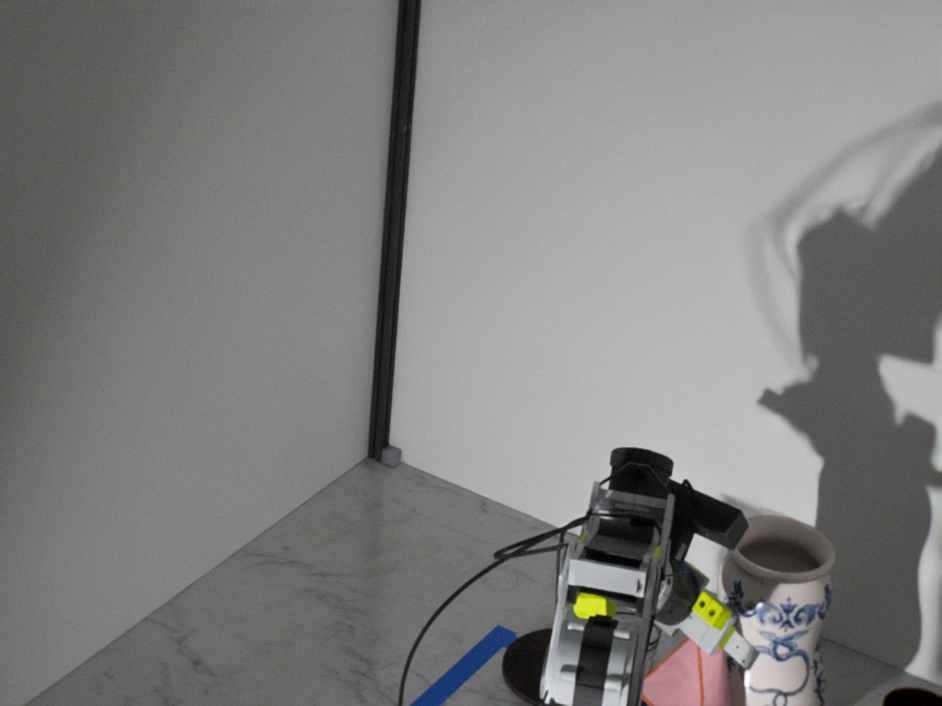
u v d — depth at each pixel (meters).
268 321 2.696
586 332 2.776
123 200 2.385
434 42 2.765
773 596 2.399
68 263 2.333
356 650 2.625
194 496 2.661
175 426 2.587
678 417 2.743
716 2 2.548
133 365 2.483
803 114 2.533
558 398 2.828
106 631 2.577
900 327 2.548
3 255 2.239
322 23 2.620
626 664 1.897
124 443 2.508
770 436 2.682
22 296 2.283
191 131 2.457
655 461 2.236
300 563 2.768
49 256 2.303
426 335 2.907
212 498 2.696
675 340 2.712
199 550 2.702
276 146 2.608
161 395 2.545
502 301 2.829
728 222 2.626
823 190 2.548
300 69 2.607
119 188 2.374
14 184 2.224
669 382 2.735
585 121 2.686
